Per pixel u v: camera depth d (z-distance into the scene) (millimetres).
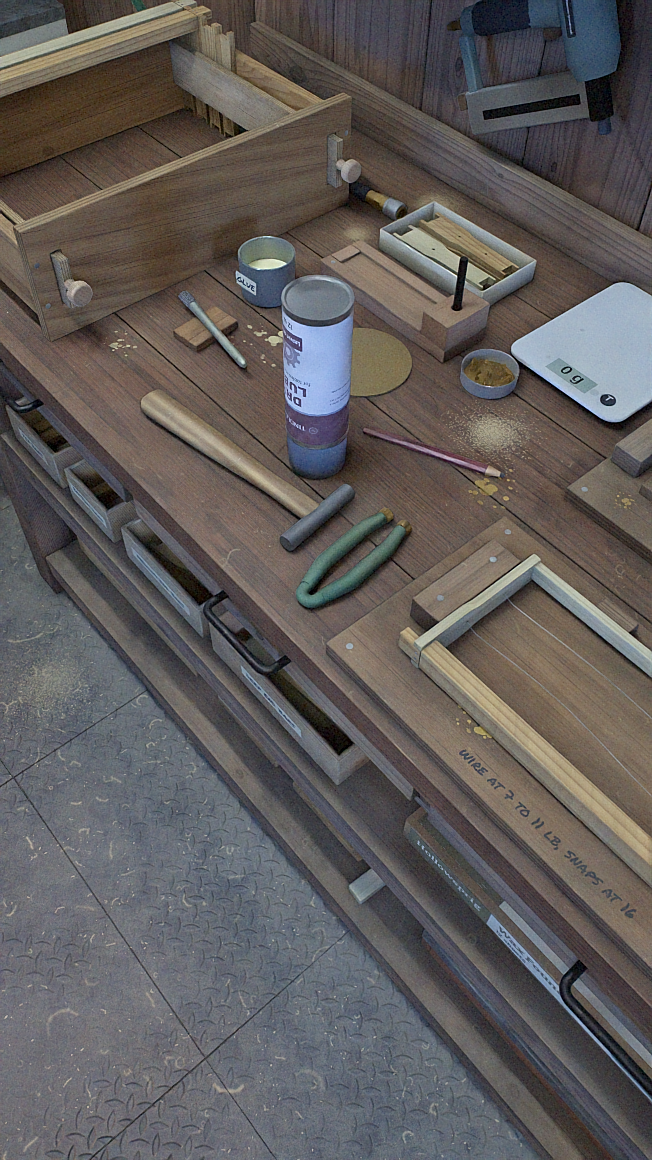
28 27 1887
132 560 1417
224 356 1119
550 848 737
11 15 1872
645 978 696
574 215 1206
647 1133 972
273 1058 1432
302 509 949
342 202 1313
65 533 1854
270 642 995
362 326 1156
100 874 1601
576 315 1145
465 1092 1407
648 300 1165
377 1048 1442
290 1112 1388
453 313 1087
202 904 1572
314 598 886
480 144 1289
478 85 1192
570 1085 1034
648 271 1162
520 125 1166
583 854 734
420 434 1042
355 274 1180
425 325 1100
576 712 811
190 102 1452
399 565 931
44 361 1109
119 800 1683
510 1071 1309
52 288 1083
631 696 821
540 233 1266
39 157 1371
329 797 1193
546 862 731
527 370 1109
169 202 1116
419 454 1023
